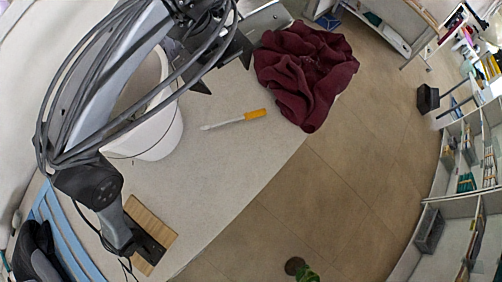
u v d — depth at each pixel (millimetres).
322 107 542
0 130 253
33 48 264
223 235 1300
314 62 590
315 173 1453
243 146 564
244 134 574
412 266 1064
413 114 1681
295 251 1274
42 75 355
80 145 102
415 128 1627
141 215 480
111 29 130
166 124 417
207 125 562
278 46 622
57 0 236
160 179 527
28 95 334
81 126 128
